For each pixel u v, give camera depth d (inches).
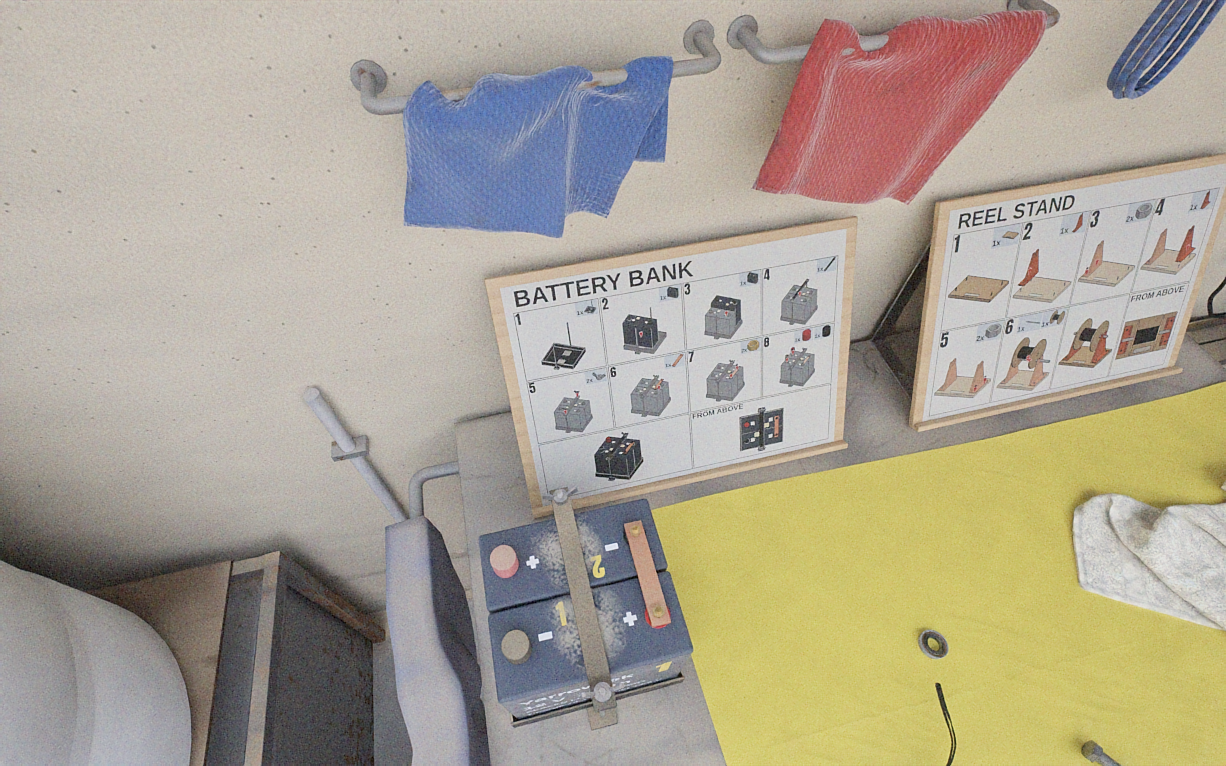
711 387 29.28
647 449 30.00
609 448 29.52
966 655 26.17
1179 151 30.34
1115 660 26.08
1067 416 33.69
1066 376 33.73
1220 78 26.87
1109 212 29.83
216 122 18.34
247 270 22.95
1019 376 33.02
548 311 26.03
